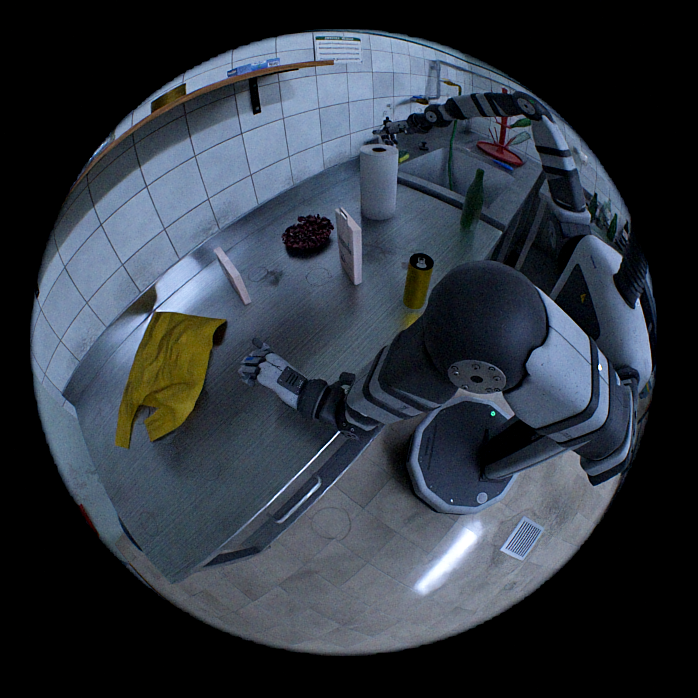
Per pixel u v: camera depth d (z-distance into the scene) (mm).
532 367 148
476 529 1071
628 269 212
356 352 628
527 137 1224
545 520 1006
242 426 549
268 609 862
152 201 546
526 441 726
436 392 230
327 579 991
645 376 189
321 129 806
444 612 798
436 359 184
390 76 782
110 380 609
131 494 449
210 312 708
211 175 641
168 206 597
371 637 733
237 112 548
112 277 563
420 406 259
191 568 371
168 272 703
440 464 1050
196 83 357
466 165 1251
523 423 785
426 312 192
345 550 1077
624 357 214
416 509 1167
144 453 509
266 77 502
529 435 719
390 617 830
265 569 1013
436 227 852
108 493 436
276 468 504
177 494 466
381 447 1342
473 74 1010
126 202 479
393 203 841
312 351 634
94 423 538
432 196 980
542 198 1096
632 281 208
